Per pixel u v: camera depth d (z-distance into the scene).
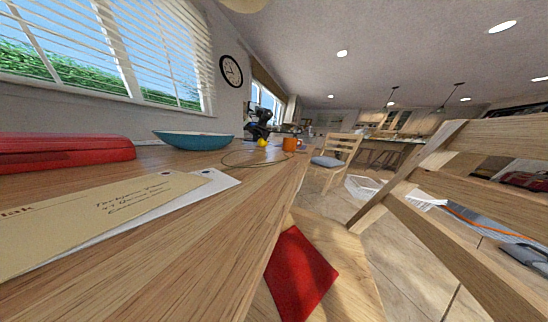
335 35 1.242
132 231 0.092
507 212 0.128
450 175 0.190
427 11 0.948
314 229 0.371
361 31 1.171
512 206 0.126
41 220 0.090
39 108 0.543
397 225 0.866
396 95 2.712
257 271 0.073
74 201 0.113
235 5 0.455
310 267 0.262
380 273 0.544
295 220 0.403
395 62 1.588
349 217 0.911
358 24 1.102
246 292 0.063
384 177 1.981
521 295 0.101
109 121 0.729
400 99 2.944
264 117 0.574
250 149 0.519
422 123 3.517
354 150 1.203
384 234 0.773
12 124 0.505
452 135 0.206
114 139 0.223
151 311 0.054
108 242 0.082
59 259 0.070
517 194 0.129
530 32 1.047
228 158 0.338
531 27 1.004
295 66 1.876
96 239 0.082
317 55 1.576
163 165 0.240
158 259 0.075
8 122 0.497
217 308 0.056
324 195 1.166
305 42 1.370
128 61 0.691
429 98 2.729
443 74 1.767
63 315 0.051
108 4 0.638
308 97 3.381
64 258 0.071
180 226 0.100
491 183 2.143
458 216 1.018
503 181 2.164
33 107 0.531
